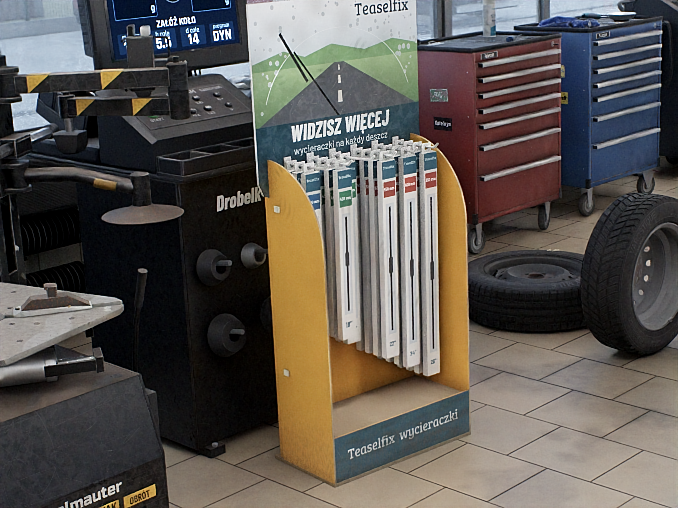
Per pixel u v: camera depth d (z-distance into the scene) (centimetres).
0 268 360.2
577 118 653.1
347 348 396.0
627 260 438.8
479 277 503.7
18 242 371.1
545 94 619.4
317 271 354.8
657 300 472.9
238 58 422.9
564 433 399.8
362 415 385.4
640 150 688.1
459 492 363.3
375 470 378.4
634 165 686.1
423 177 381.3
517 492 361.4
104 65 386.1
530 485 365.4
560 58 623.0
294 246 361.0
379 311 385.6
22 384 313.1
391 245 377.9
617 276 438.2
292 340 371.1
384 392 402.8
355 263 381.2
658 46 680.0
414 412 384.5
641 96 680.6
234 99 406.8
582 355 467.2
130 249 393.2
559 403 423.7
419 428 387.1
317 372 364.6
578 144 656.1
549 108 623.0
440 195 390.2
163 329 390.2
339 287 369.3
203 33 411.6
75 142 364.6
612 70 652.2
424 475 374.9
